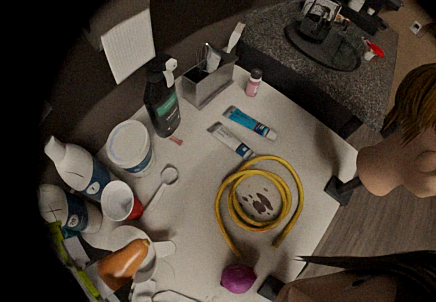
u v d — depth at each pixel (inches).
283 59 23.05
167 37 14.15
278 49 22.47
